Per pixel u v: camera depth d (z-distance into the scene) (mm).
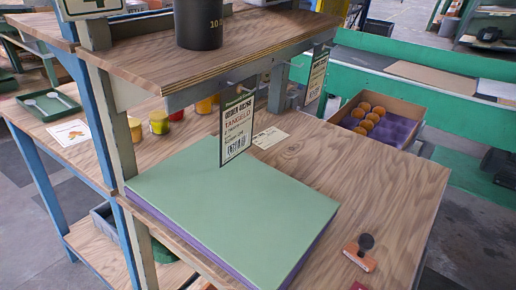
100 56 517
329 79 1788
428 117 1559
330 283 596
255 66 620
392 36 5379
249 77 568
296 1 924
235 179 721
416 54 1866
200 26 549
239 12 881
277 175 743
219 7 554
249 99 596
